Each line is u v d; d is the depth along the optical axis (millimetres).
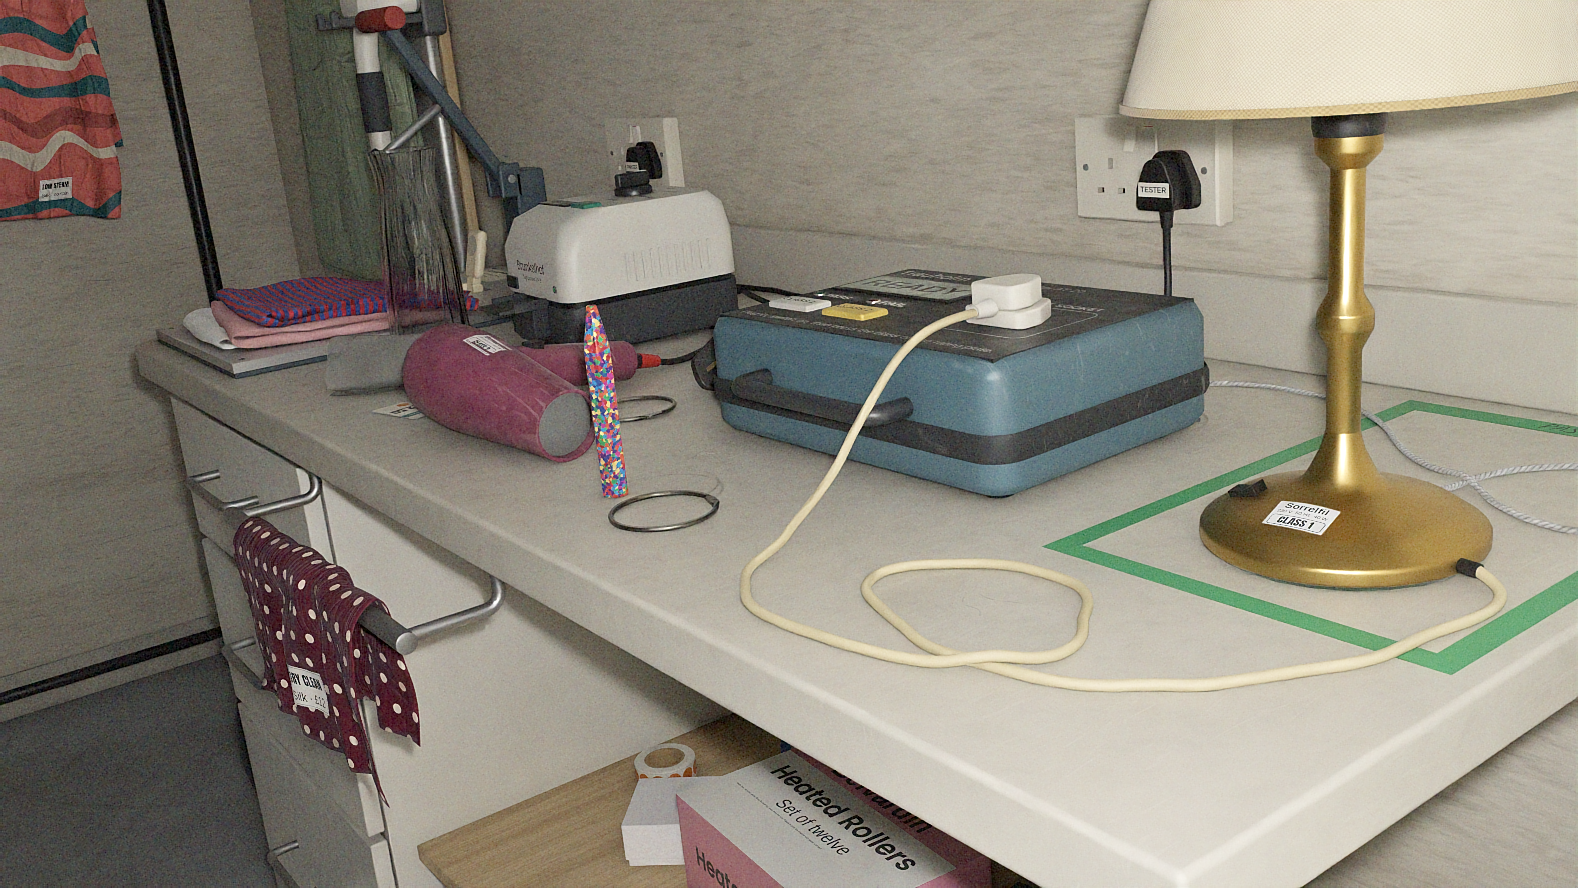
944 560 765
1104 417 877
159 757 2628
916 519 846
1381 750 551
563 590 837
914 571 768
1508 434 899
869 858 1187
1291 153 1067
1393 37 589
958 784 571
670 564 811
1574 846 1018
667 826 1369
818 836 1226
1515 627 639
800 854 1202
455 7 2139
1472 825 1080
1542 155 921
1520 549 723
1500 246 957
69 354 2804
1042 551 779
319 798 1558
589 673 1552
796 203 1575
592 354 909
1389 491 728
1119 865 506
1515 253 950
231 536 1596
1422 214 996
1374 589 691
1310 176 1059
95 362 2834
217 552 1676
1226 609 686
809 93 1510
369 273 2400
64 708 2875
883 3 1385
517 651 1494
